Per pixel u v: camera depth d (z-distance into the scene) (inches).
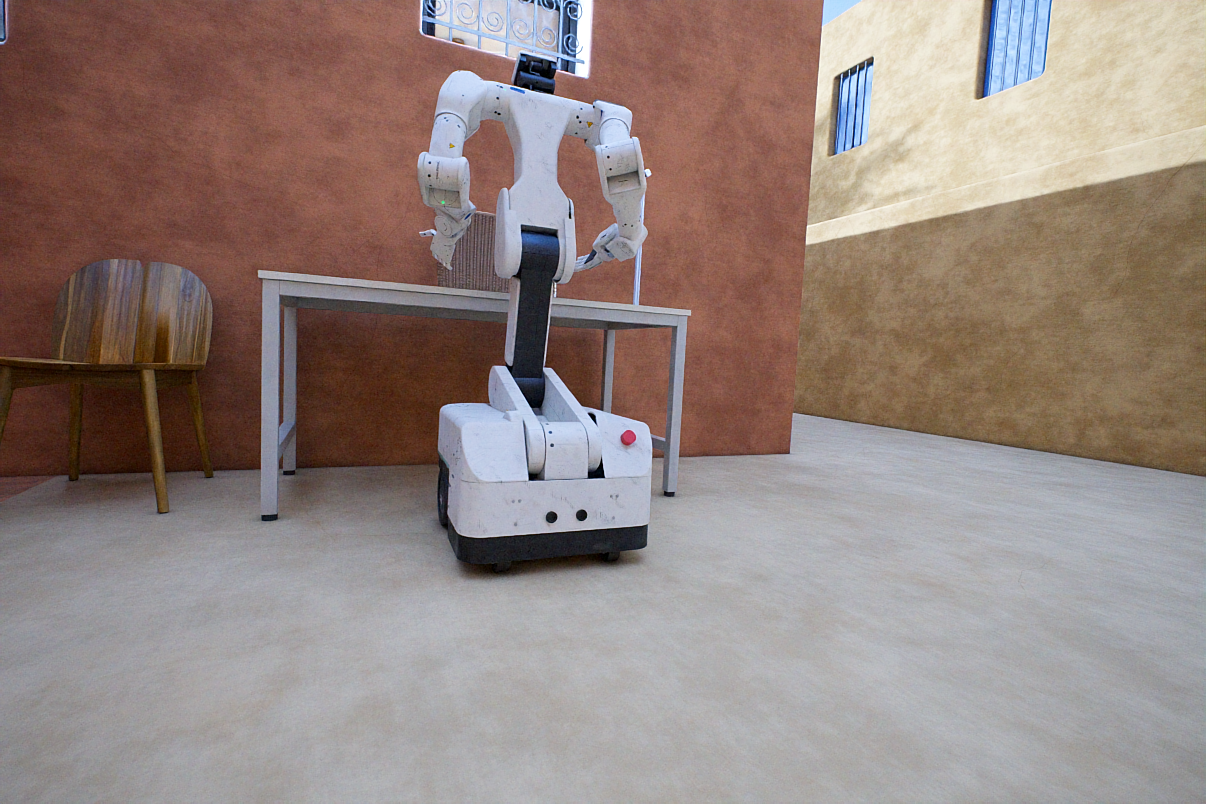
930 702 38.33
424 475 98.46
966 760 32.75
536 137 67.64
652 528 74.45
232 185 91.69
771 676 40.54
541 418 71.15
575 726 33.99
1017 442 180.01
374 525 69.85
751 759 31.93
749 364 136.01
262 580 52.29
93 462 87.65
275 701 34.90
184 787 27.91
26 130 81.31
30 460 84.64
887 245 224.40
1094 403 161.72
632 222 69.08
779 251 136.66
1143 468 149.28
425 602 49.49
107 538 60.89
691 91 123.42
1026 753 33.63
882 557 67.57
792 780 30.47
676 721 34.95
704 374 131.13
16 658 38.03
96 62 83.71
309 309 97.64
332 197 97.56
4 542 58.29
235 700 34.80
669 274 125.18
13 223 81.61
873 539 74.57
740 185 130.57
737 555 65.68
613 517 58.95
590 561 61.37
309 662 39.33
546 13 150.24
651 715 35.41
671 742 33.00
